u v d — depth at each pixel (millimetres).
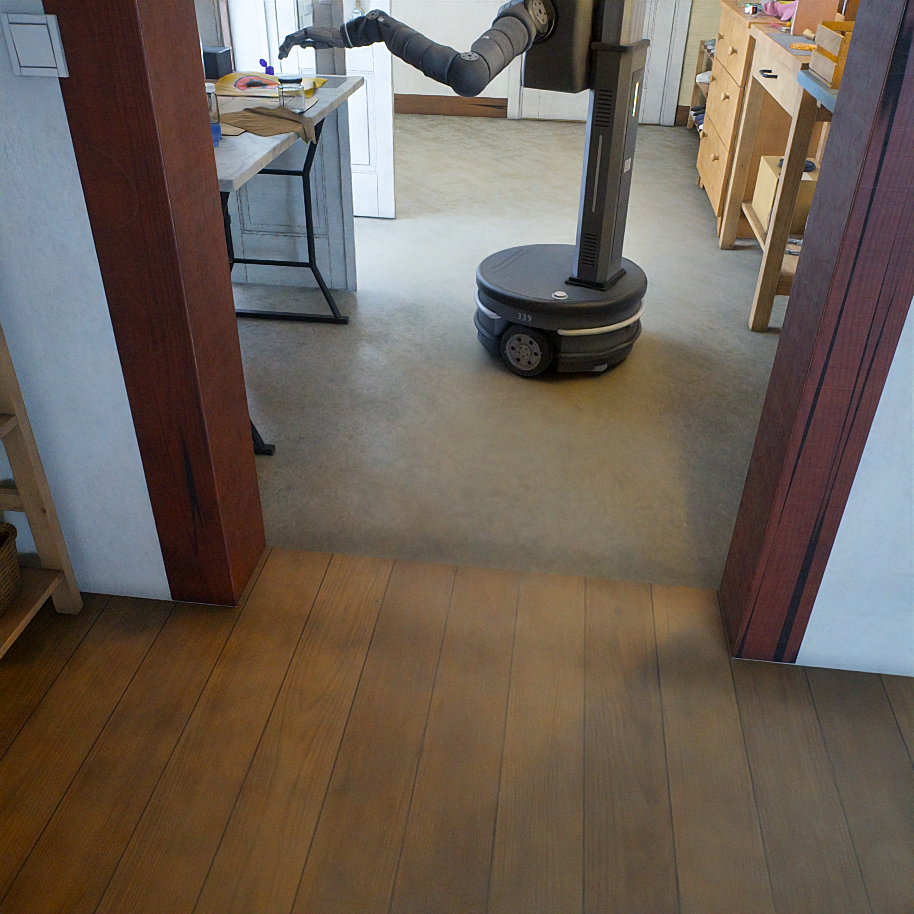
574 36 2214
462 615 1779
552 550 1961
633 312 2630
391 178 3831
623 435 2387
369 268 3419
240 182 1751
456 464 2251
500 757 1487
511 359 2658
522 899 1277
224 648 1690
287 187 3032
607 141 2363
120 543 1732
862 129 1188
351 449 2303
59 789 1420
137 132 1279
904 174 1178
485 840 1356
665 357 2798
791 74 2710
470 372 2687
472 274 3383
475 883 1297
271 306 3090
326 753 1488
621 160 2400
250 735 1517
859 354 1323
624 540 1996
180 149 1352
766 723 1558
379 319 3011
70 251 1399
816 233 1362
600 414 2482
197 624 1745
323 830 1366
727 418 2474
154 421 1558
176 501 1653
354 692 1603
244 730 1526
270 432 2369
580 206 2505
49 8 1201
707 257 3588
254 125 2095
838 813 1407
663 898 1282
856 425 1388
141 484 1643
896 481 1435
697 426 2434
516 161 4840
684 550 1969
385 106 3670
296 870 1309
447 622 1761
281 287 3240
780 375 1505
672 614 1792
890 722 1565
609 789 1437
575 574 1893
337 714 1559
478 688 1616
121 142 1290
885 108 1137
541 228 3867
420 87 5732
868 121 1167
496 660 1676
